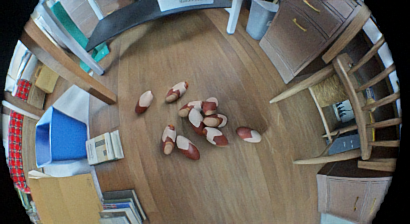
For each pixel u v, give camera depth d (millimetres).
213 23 783
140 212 406
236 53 689
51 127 236
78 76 285
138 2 579
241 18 834
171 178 493
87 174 425
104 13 593
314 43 321
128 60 667
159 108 579
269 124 569
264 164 515
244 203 462
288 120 578
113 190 453
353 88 134
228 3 541
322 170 468
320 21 216
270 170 506
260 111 587
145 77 627
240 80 632
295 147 537
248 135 490
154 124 557
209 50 688
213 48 694
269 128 564
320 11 179
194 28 756
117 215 312
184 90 554
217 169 509
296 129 564
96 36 463
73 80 278
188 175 499
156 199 460
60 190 188
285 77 623
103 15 548
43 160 226
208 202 465
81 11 381
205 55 675
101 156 423
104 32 466
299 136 554
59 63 171
